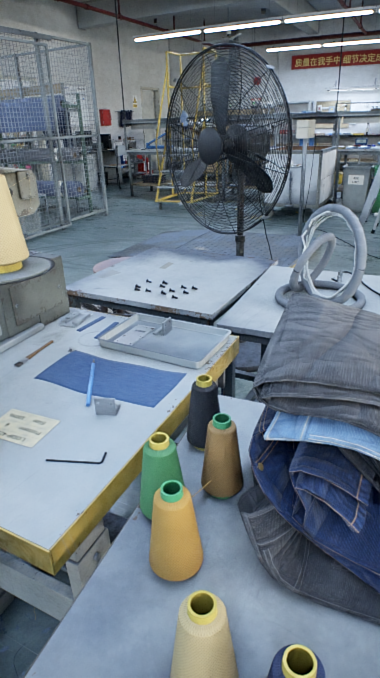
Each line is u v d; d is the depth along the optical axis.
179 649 0.335
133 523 0.537
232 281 1.338
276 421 0.401
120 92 10.432
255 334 1.030
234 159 2.003
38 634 1.142
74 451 0.646
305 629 0.415
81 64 9.137
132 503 1.544
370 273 3.725
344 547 0.415
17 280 0.478
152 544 0.455
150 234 5.308
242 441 0.669
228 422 0.529
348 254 4.263
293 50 10.676
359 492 0.392
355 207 6.158
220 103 1.962
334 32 10.156
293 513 0.430
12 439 0.673
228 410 0.743
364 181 5.961
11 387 0.812
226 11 9.819
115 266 1.522
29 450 0.651
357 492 0.392
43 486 0.584
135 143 11.250
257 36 10.896
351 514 0.395
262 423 0.476
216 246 4.442
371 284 1.275
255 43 10.605
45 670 0.389
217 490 0.552
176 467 0.511
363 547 0.416
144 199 7.822
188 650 0.326
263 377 0.395
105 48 9.704
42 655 0.401
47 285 1.038
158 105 11.998
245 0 7.380
